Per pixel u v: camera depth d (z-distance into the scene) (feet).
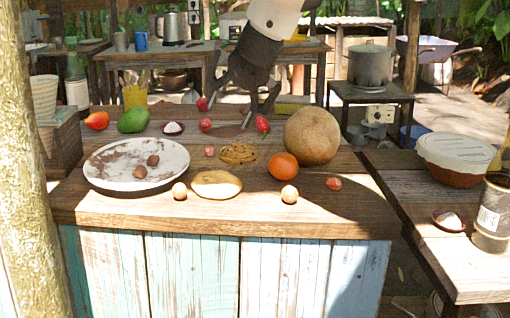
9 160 1.463
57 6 9.898
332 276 1.697
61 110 2.337
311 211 1.698
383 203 1.688
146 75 3.176
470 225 2.021
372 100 7.072
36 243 1.594
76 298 2.088
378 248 1.607
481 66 12.337
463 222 2.021
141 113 2.766
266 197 1.852
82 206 1.912
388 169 2.792
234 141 2.556
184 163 2.187
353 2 15.401
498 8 11.659
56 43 10.023
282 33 1.848
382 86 7.329
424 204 2.295
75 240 1.963
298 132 2.054
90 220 1.885
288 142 2.099
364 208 1.670
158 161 2.247
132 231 1.865
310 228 1.636
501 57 11.516
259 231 1.695
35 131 1.560
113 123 3.115
